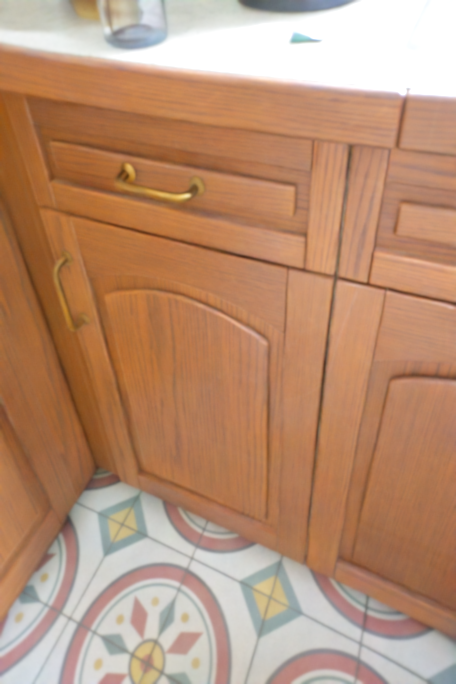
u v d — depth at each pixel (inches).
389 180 18.02
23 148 25.13
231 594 40.62
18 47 20.79
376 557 32.31
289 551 36.73
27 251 30.61
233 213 22.26
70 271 29.14
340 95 16.08
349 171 19.34
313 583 40.97
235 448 32.39
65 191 25.55
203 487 37.23
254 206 21.18
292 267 22.27
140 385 33.05
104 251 26.85
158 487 40.26
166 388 31.93
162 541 44.06
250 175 20.81
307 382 25.76
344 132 16.66
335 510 31.20
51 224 27.49
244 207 21.48
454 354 20.99
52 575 42.50
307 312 23.08
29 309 32.38
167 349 29.54
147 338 29.77
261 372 27.03
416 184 17.70
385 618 38.98
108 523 45.53
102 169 23.76
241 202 21.35
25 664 38.11
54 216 27.00
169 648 38.11
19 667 38.03
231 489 35.59
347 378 24.37
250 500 35.29
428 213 18.19
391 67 17.05
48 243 29.29
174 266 25.17
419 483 26.57
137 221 24.53
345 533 32.93
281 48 19.55
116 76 19.25
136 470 40.39
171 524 45.13
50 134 24.39
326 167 18.74
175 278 25.64
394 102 15.53
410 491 27.24
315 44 19.68
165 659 37.62
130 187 21.65
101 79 19.62
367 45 19.12
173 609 40.03
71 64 19.85
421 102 15.22
